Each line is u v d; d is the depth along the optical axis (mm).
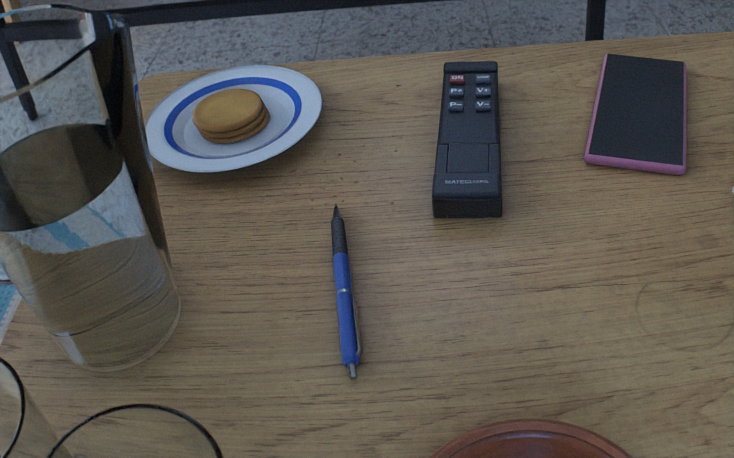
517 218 450
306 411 331
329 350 365
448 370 352
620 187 470
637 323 370
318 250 433
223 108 543
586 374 344
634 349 355
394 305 392
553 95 573
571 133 526
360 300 396
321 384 346
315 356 362
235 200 478
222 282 411
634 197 460
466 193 442
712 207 445
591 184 475
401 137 533
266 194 482
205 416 327
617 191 467
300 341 371
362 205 469
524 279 404
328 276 414
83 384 340
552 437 289
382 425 324
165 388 342
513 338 368
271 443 314
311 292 403
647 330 365
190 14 1293
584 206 456
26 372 344
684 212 444
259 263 424
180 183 495
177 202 477
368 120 555
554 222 445
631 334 363
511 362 354
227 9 1292
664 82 564
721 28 1548
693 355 347
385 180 490
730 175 472
